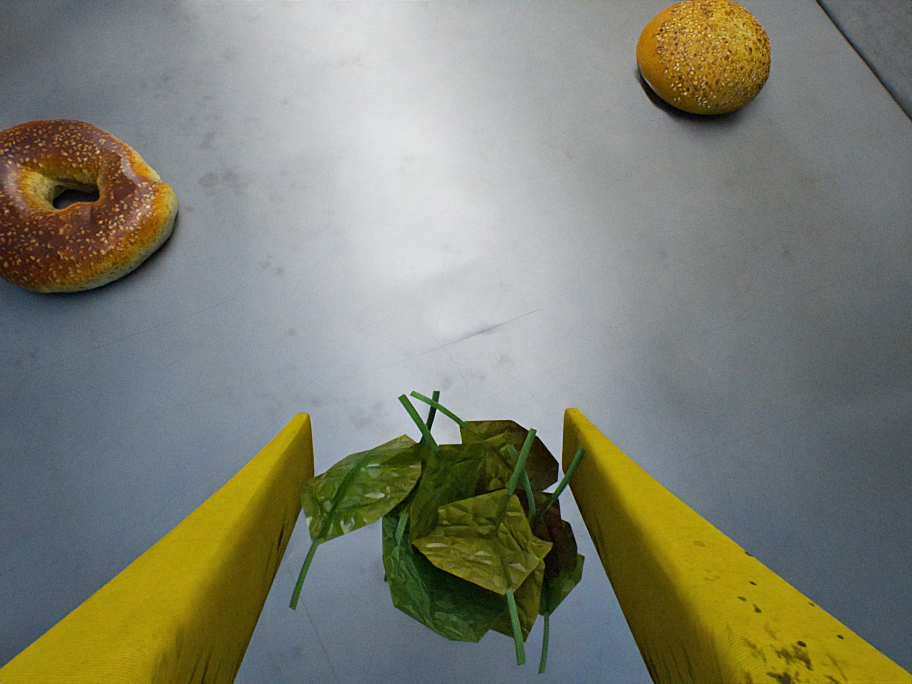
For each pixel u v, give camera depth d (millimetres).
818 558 262
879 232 323
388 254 315
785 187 333
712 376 292
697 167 337
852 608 255
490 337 299
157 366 291
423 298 306
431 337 298
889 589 258
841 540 265
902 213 327
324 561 260
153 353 294
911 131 348
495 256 315
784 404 287
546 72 362
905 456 279
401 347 296
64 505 267
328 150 340
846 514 269
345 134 344
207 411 283
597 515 116
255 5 380
